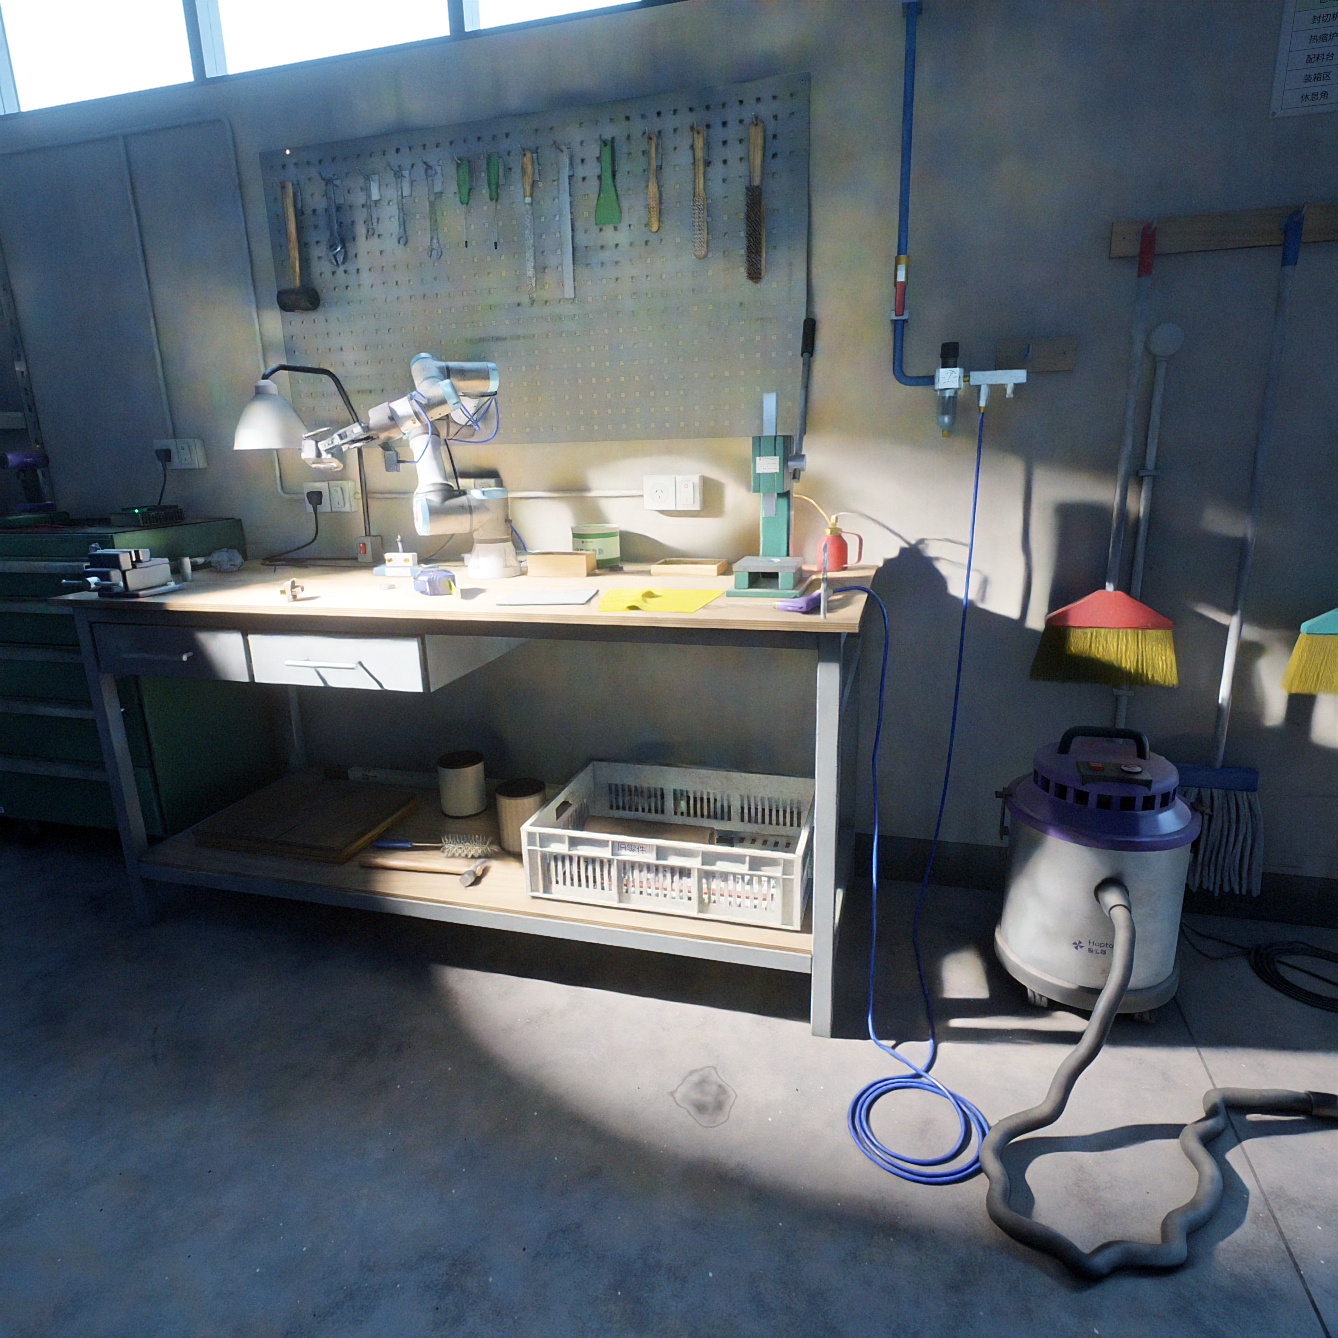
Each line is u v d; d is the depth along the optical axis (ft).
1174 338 5.808
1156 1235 4.123
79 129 7.841
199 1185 4.561
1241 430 5.924
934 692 6.974
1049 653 6.393
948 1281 3.928
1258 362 5.797
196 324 8.020
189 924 7.108
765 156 6.258
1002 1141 4.559
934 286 6.225
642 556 7.376
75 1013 6.007
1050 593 6.536
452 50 6.746
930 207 6.104
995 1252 4.060
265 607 5.795
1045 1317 3.756
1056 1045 5.418
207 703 8.122
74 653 7.334
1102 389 6.094
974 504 6.341
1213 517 6.105
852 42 5.981
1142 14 5.498
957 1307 3.810
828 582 6.039
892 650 6.982
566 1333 3.746
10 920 7.250
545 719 8.056
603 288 6.825
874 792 5.809
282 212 7.424
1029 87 5.763
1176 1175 4.450
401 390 7.538
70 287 8.306
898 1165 4.531
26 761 7.930
